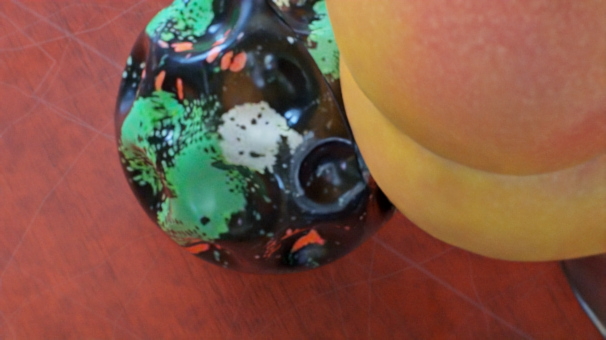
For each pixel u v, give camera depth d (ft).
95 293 1.271
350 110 1.053
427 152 0.986
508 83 0.885
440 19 0.895
